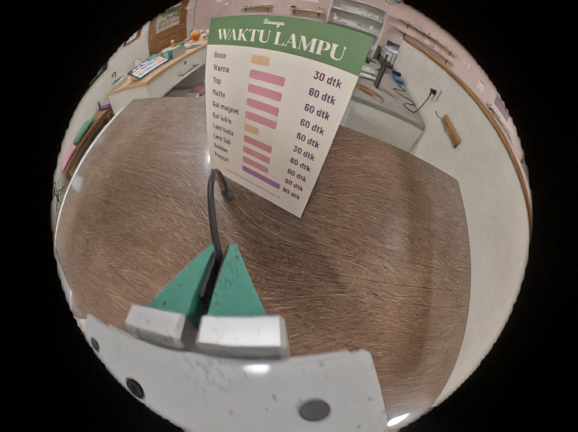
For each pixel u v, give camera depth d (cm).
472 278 38.0
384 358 25.4
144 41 122.6
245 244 32.3
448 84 55.0
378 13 147.7
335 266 32.4
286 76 18.0
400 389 21.7
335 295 30.2
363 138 48.3
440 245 36.8
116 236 28.7
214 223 8.4
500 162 30.3
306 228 34.9
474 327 28.0
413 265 33.9
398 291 31.3
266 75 18.8
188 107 47.5
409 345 26.5
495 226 32.5
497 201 32.6
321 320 28.1
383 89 93.1
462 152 52.0
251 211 35.1
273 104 21.5
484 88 148.5
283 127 23.4
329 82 16.6
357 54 13.0
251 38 15.4
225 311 5.5
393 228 37.1
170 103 48.4
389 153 47.3
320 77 16.6
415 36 160.0
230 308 5.7
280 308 28.4
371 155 45.6
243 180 35.1
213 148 32.7
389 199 40.2
